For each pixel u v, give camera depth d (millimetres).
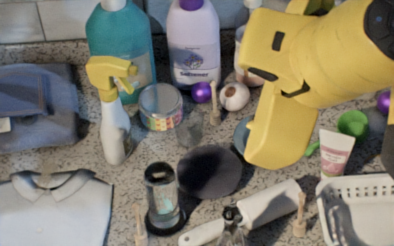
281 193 1343
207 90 1529
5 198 1416
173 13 1450
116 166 1465
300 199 1276
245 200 1339
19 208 1400
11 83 1555
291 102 864
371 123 1503
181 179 1403
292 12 928
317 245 1332
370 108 1528
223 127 1515
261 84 1578
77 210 1386
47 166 1429
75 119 1511
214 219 1376
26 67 1604
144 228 1371
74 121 1506
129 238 1360
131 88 1350
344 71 725
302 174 1431
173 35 1480
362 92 754
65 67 1610
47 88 1566
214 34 1474
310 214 1374
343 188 1357
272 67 803
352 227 1346
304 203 1389
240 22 1596
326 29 737
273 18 814
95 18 1424
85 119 1546
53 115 1520
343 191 1361
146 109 1479
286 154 864
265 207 1331
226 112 1540
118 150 1437
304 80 790
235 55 1550
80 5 1546
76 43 1603
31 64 1612
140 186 1432
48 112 1526
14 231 1371
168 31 1480
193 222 1374
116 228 1374
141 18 1438
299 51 788
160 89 1514
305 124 866
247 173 1439
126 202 1410
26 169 1471
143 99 1499
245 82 1571
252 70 814
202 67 1530
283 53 806
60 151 1495
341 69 726
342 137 1321
